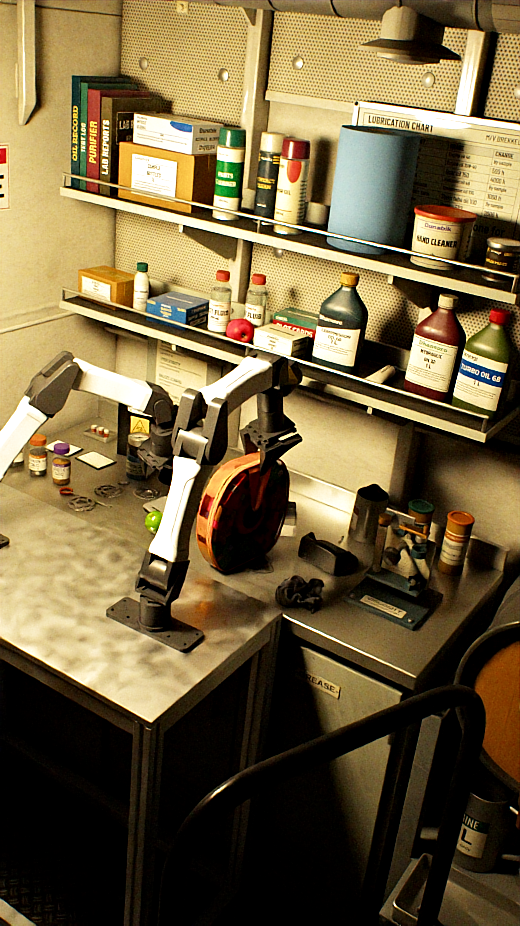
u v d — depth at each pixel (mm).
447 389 1988
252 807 2099
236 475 1960
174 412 2102
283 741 2055
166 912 1005
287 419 2003
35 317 2460
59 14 2221
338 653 1873
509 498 2225
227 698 2114
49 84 2260
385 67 2045
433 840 1969
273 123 2272
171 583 1746
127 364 2787
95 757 2470
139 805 1662
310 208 2195
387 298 2211
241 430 2017
